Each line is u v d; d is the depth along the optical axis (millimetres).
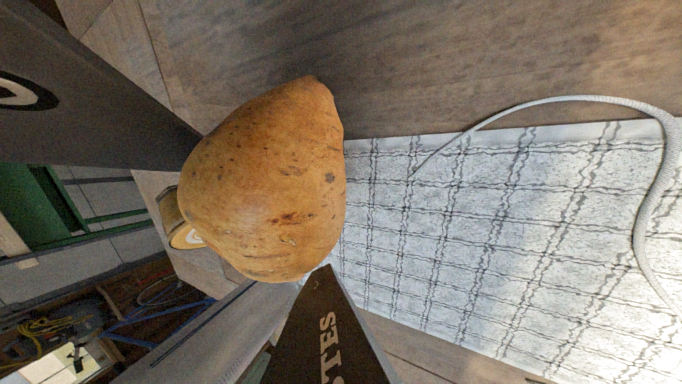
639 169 70
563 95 75
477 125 85
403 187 112
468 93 88
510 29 75
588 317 92
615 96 69
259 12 120
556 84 75
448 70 88
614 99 67
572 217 83
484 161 90
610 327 90
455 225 106
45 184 651
